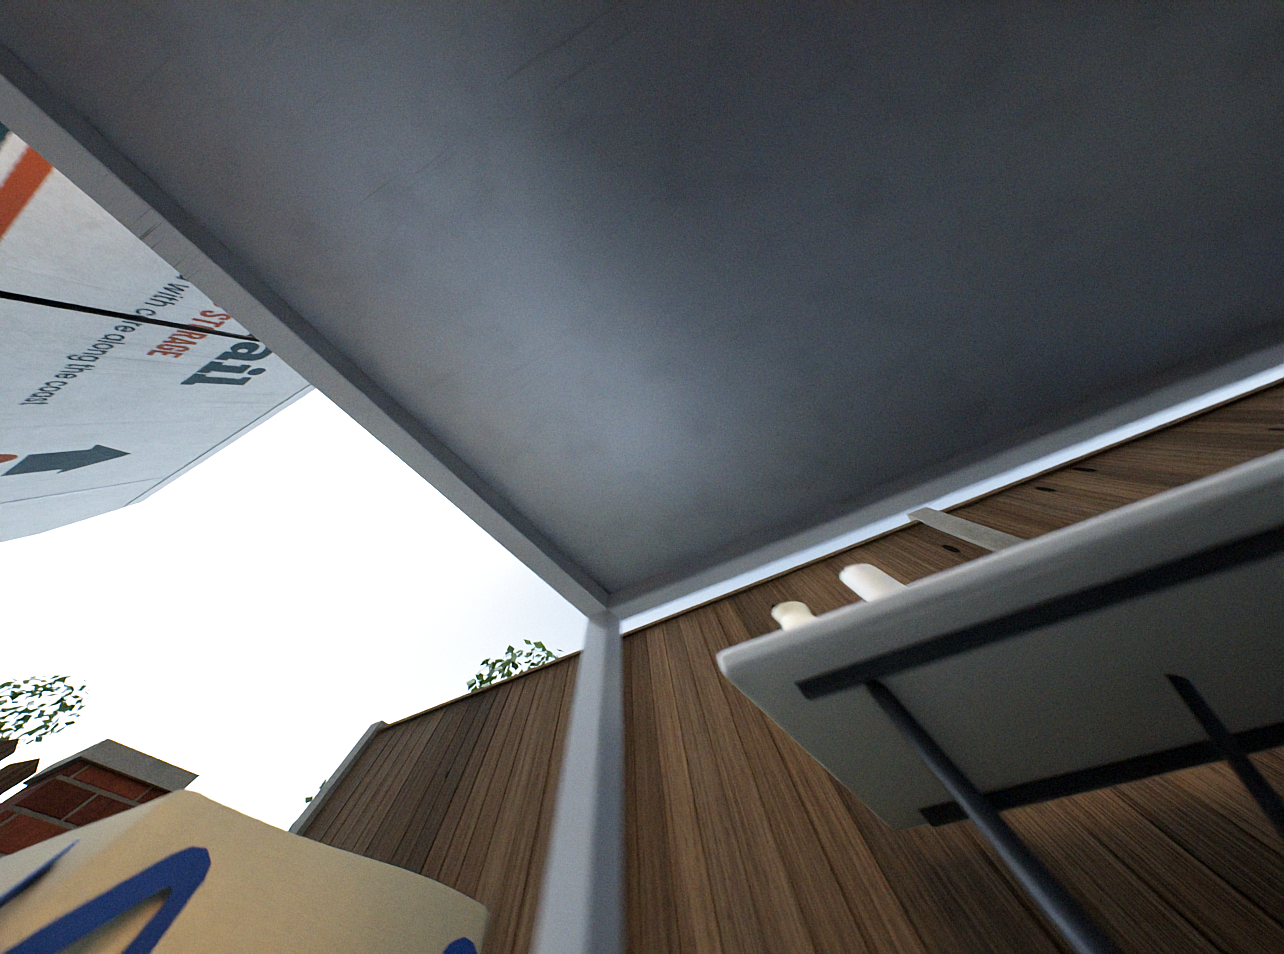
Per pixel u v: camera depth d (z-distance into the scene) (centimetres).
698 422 41.6
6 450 157.5
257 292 33.2
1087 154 31.7
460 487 40.3
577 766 28.2
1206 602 36.6
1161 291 36.4
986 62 29.2
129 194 29.0
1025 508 109.9
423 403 40.4
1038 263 35.2
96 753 100.0
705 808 77.4
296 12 27.6
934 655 36.7
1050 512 104.3
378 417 36.9
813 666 40.0
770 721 87.8
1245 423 100.4
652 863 72.9
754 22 28.1
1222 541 33.4
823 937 54.3
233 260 33.5
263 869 53.1
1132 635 38.5
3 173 78.3
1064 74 29.5
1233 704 43.6
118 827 50.2
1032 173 32.3
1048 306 36.9
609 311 36.6
